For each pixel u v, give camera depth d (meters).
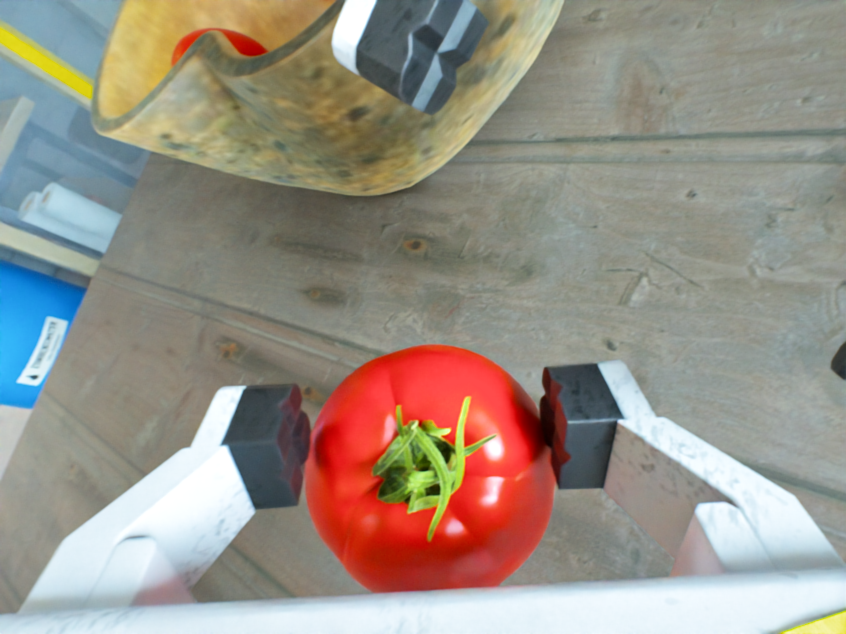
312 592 0.284
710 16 0.262
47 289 1.403
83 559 0.065
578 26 0.308
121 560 0.065
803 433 0.188
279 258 0.398
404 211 0.339
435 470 0.079
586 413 0.082
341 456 0.094
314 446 0.103
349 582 0.273
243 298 0.407
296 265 0.383
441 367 0.098
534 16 0.232
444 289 0.300
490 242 0.293
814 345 0.195
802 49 0.232
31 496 0.495
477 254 0.295
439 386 0.095
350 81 0.198
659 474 0.076
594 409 0.083
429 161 0.276
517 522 0.092
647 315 0.232
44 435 0.521
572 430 0.082
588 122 0.282
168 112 0.248
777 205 0.217
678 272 0.231
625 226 0.251
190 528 0.079
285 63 0.184
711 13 0.262
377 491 0.092
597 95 0.285
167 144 0.268
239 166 0.295
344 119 0.219
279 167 0.292
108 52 0.305
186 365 0.421
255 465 0.086
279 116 0.226
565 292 0.258
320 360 0.338
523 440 0.094
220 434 0.084
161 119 0.250
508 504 0.090
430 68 0.081
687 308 0.224
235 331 0.399
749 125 0.234
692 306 0.223
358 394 0.100
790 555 0.059
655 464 0.076
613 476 0.087
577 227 0.266
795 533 0.061
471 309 0.285
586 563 0.214
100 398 0.482
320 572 0.285
